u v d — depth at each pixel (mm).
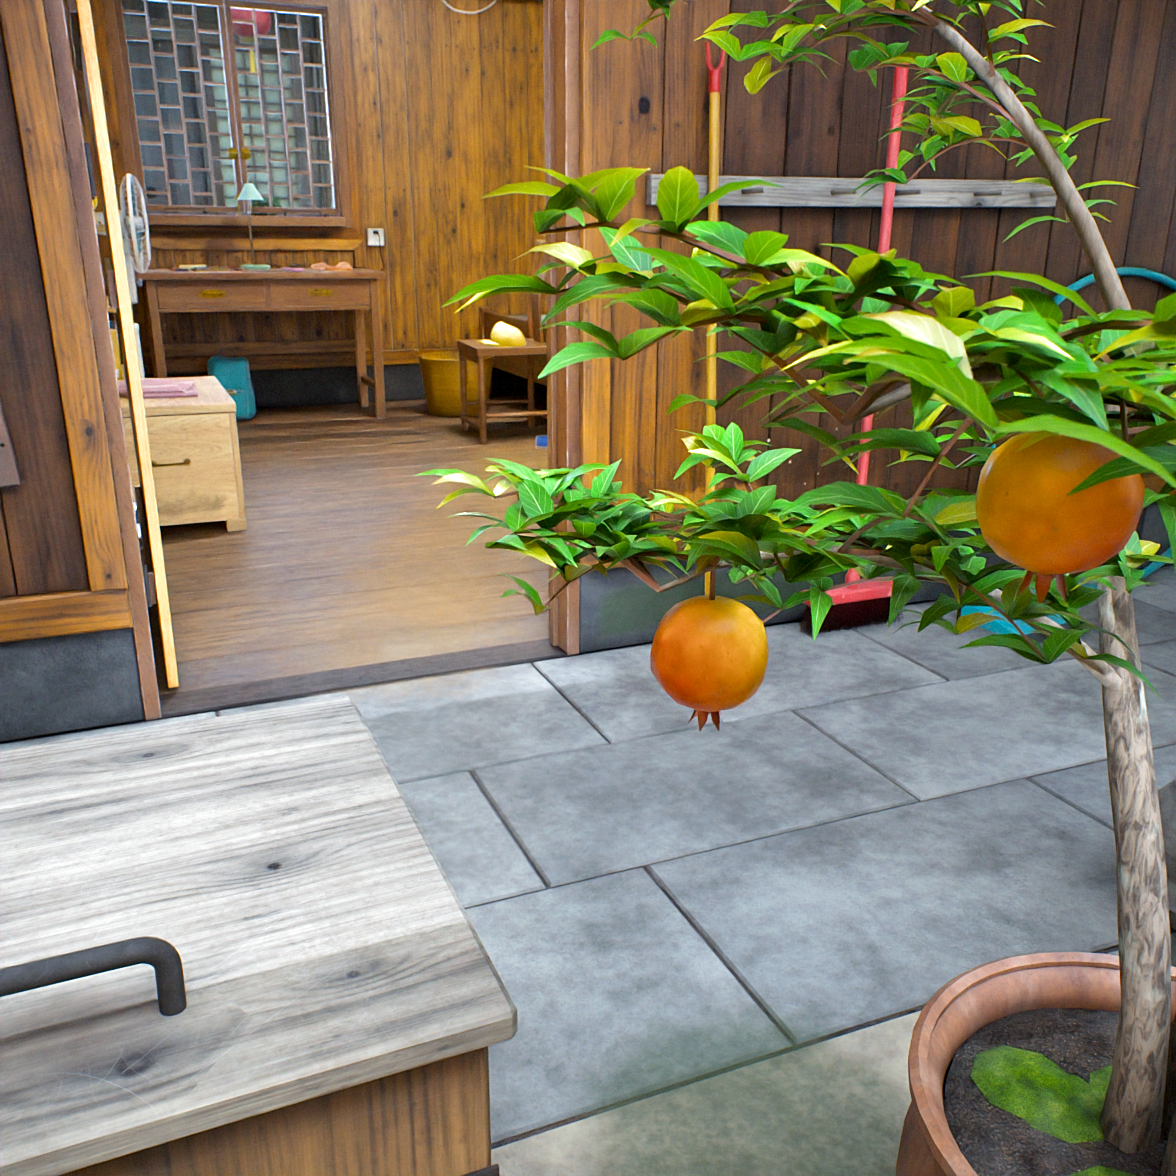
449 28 5918
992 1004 980
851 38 2411
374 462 4696
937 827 1847
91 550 2079
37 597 2071
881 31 2434
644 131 2288
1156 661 2564
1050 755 2104
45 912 596
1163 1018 806
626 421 2462
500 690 2382
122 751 776
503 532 3626
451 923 585
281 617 2827
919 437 380
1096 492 428
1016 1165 834
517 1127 1231
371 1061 498
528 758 2084
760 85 781
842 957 1517
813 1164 1185
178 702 2306
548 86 2248
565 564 614
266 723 820
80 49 2382
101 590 2108
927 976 1481
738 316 387
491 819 1863
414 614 2851
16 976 485
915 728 2213
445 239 6222
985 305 394
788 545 513
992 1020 984
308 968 550
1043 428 277
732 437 673
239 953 562
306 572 3195
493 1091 1282
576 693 2368
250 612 2862
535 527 3688
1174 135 2834
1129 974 810
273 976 544
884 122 2500
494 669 2496
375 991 534
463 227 6243
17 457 2006
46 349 1975
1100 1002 1003
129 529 2115
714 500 2613
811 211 2493
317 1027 510
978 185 2611
